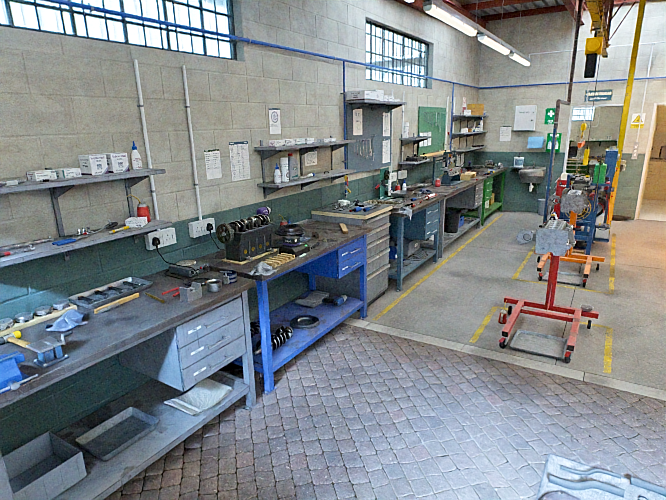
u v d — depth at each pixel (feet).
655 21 24.105
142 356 8.517
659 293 15.697
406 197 18.680
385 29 17.989
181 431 8.243
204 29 9.900
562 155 28.030
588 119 35.556
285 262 10.200
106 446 7.887
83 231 8.075
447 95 24.587
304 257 10.626
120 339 6.700
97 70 8.159
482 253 20.865
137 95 8.896
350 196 16.794
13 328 7.015
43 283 7.842
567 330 13.115
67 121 7.831
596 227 20.758
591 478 7.695
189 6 9.980
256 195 12.293
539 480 7.707
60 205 7.914
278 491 7.595
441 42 22.780
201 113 10.313
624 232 24.077
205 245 10.943
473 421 9.252
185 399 9.075
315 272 12.821
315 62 13.814
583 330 13.093
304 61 13.340
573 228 12.971
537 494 7.398
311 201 14.619
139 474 8.036
